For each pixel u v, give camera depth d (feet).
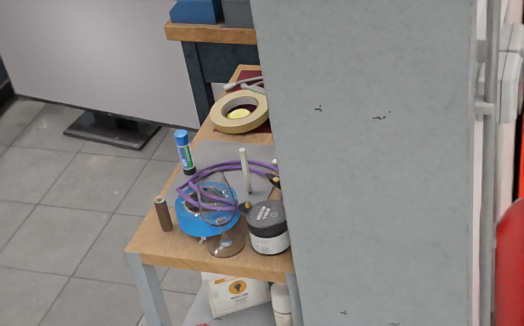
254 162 5.382
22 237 9.367
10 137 10.978
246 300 5.816
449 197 3.731
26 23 10.330
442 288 4.101
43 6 10.002
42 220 9.552
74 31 10.022
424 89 3.417
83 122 10.939
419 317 4.283
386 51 3.360
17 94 11.291
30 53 10.649
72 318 8.296
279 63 3.559
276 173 5.295
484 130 3.695
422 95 3.438
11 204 9.863
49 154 10.556
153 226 5.070
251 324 5.742
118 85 10.256
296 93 3.630
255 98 5.844
